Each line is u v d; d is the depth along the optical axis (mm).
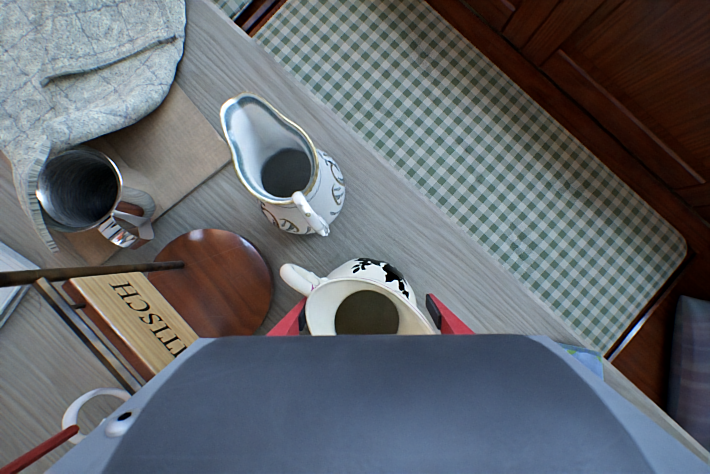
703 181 547
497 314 279
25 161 181
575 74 557
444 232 280
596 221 560
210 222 273
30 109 264
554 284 554
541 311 281
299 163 245
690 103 466
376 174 279
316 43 555
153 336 164
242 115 155
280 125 154
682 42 416
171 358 163
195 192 274
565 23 500
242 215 274
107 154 269
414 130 552
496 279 280
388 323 263
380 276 204
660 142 546
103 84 261
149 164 270
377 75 554
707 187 547
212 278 252
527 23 545
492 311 279
